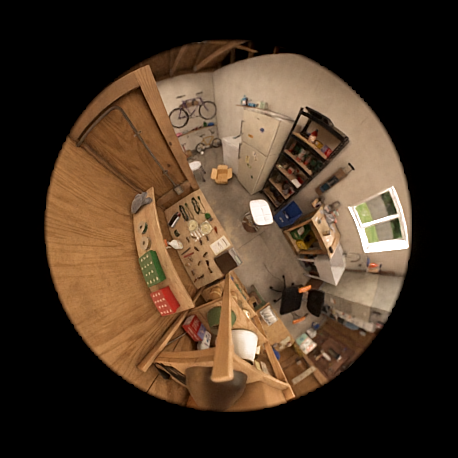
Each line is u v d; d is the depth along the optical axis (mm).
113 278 146
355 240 528
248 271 1554
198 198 981
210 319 325
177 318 312
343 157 347
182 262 810
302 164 808
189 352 98
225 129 1886
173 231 899
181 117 1167
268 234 1742
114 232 237
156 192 738
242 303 692
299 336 886
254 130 756
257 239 1719
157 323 195
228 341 121
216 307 395
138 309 169
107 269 136
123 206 345
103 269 118
